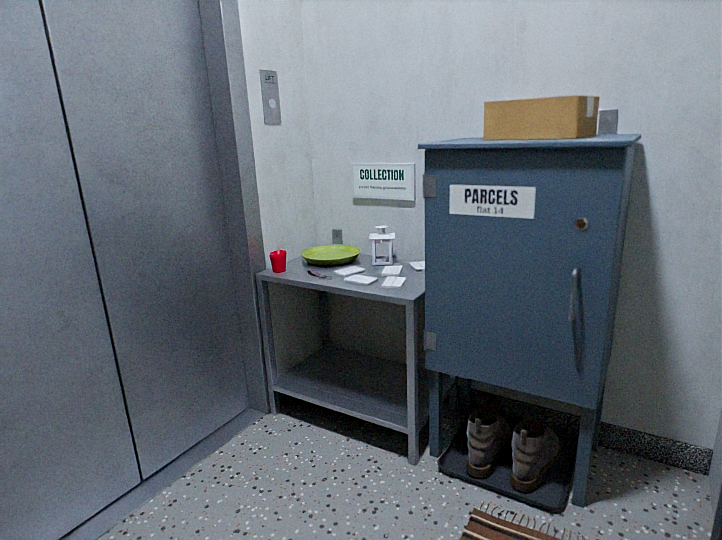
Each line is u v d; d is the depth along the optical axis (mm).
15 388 1064
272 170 1573
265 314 1567
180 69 1322
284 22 1539
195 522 1232
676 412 1321
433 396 1376
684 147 1152
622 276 1300
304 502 1282
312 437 1550
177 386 1441
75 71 1092
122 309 1260
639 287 1285
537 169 1044
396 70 1479
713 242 1172
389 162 1577
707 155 1133
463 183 1140
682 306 1244
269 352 1606
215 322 1539
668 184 1189
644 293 1283
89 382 1207
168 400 1419
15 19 983
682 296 1238
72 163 1110
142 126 1247
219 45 1346
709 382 1259
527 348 1167
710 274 1193
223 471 1412
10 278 1030
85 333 1183
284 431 1587
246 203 1475
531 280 1116
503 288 1158
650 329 1299
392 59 1477
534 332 1146
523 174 1062
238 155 1424
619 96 1193
